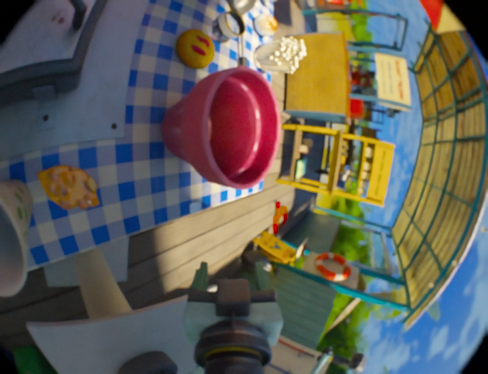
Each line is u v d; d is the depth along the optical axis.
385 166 1.435
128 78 0.155
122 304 0.376
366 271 2.092
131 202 0.212
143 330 0.243
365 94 1.782
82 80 0.109
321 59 1.507
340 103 1.557
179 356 0.348
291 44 0.260
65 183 0.127
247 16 0.263
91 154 0.153
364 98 1.369
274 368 0.931
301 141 2.194
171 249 1.197
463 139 0.823
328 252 2.652
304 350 1.072
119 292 0.431
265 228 2.429
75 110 0.117
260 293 0.174
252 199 1.943
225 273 1.875
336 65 1.428
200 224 1.385
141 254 0.994
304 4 1.854
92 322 0.158
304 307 1.651
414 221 2.433
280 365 0.954
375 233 3.286
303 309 1.625
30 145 0.081
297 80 1.779
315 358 0.971
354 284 1.852
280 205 2.479
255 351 0.107
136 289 0.988
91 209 0.166
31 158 0.087
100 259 0.529
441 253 1.139
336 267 2.238
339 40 1.271
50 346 0.075
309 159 3.471
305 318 1.501
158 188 0.243
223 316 0.137
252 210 2.020
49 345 0.074
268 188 2.233
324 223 3.758
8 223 0.063
